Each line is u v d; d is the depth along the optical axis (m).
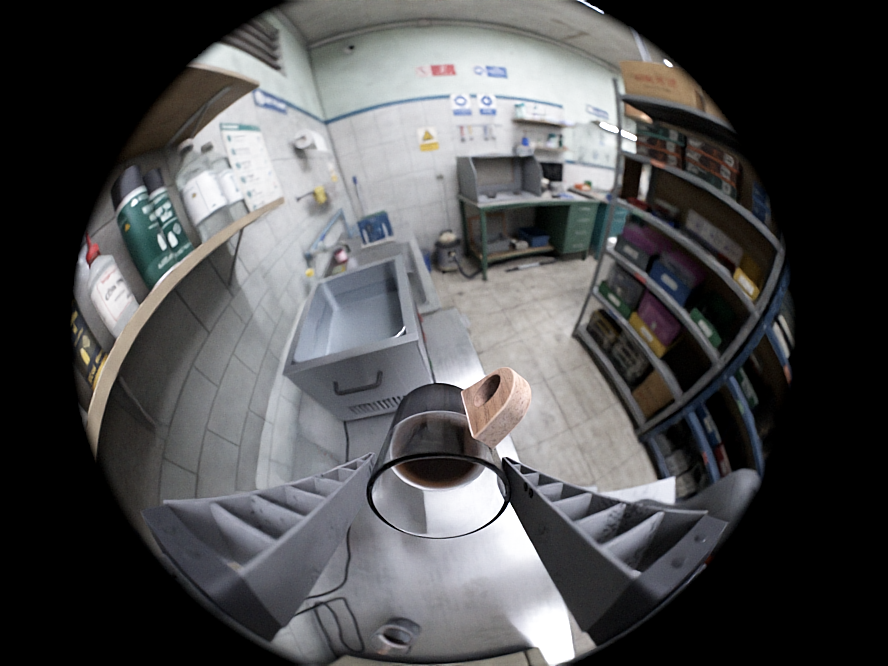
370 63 0.915
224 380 0.329
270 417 0.447
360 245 1.466
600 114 1.340
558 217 2.057
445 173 1.991
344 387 0.418
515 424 0.103
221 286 0.367
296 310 0.728
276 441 0.433
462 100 1.383
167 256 0.126
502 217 2.460
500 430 0.104
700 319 0.473
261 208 0.296
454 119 1.548
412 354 0.385
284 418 0.502
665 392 0.726
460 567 0.261
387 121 1.467
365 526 0.345
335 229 1.383
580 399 1.240
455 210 2.329
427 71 1.088
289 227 0.750
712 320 0.470
